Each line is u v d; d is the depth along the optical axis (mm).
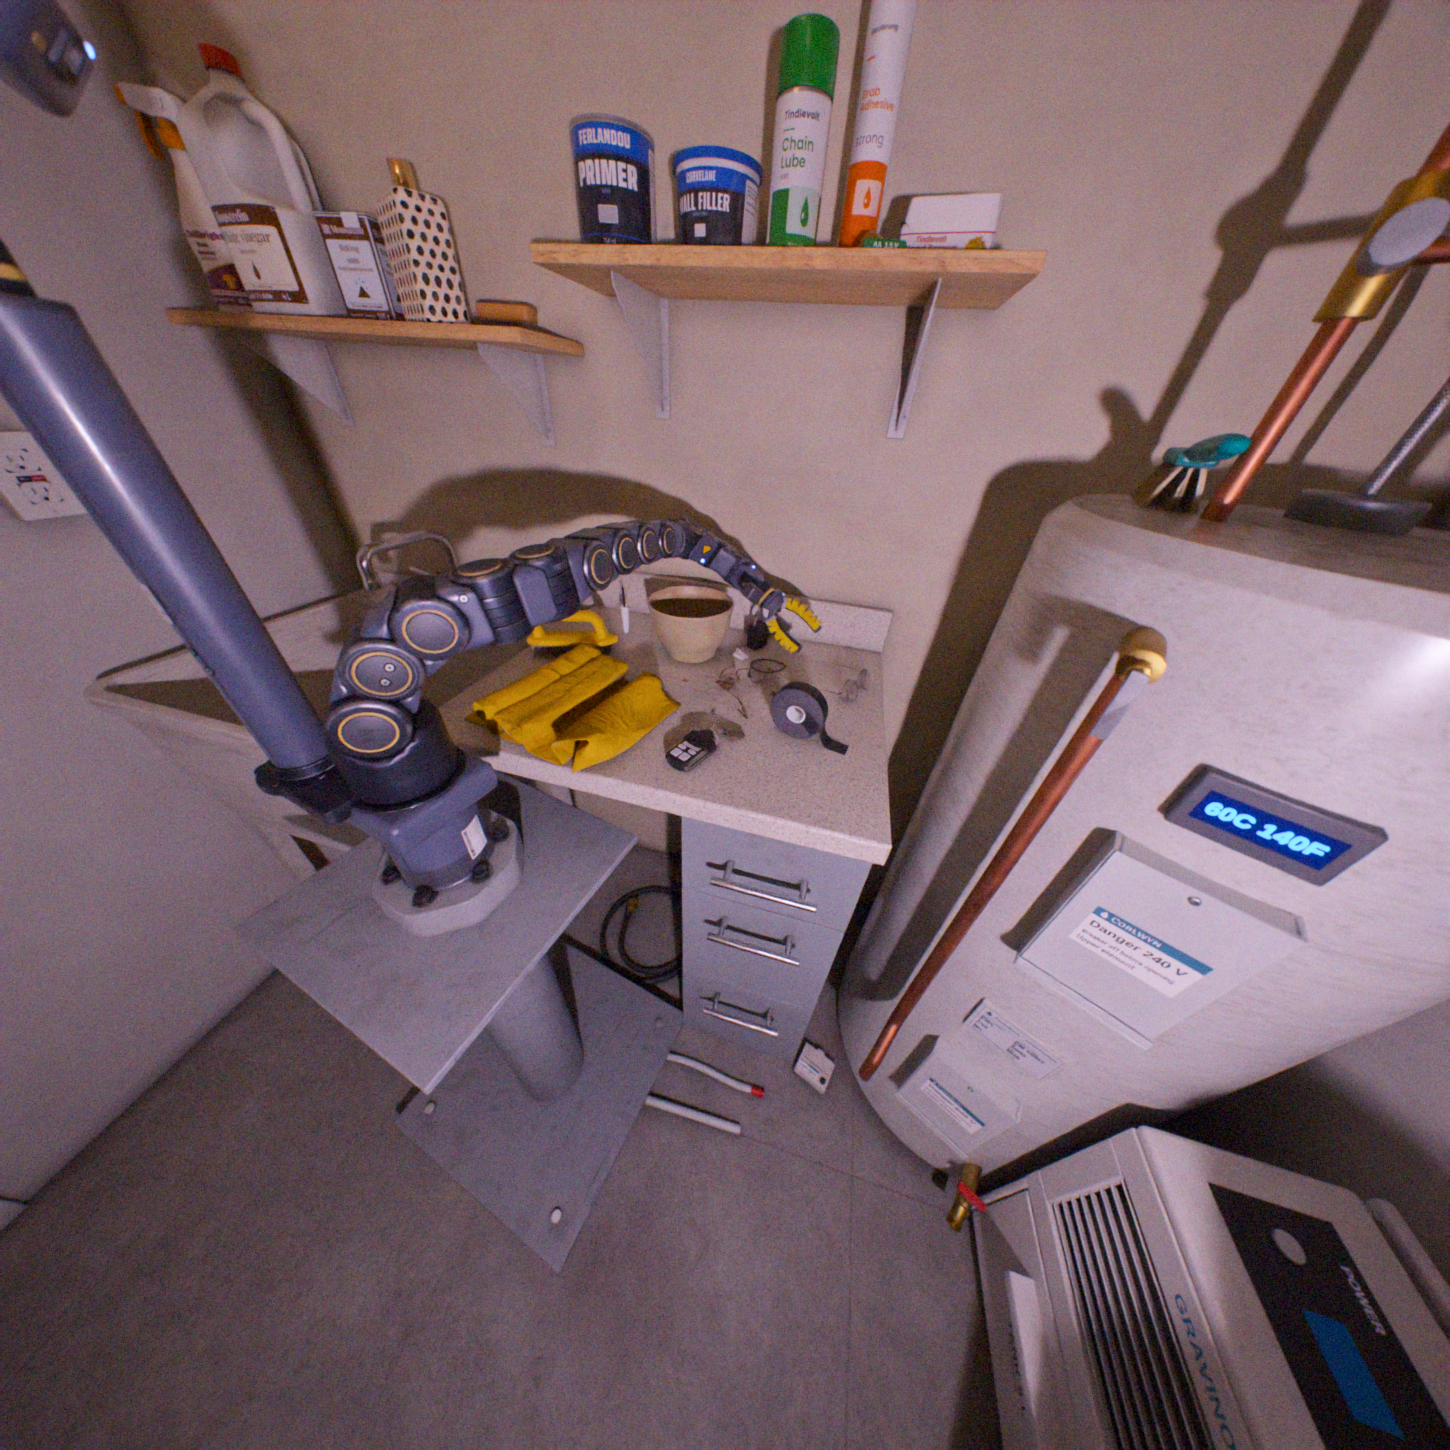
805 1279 811
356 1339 731
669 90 590
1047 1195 668
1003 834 548
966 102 536
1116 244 567
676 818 1438
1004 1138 746
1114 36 488
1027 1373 597
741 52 558
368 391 918
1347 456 619
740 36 552
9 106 616
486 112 646
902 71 488
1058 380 650
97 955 855
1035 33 499
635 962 1248
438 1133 895
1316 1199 495
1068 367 640
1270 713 328
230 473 906
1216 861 383
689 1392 711
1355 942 360
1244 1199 490
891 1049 871
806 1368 736
